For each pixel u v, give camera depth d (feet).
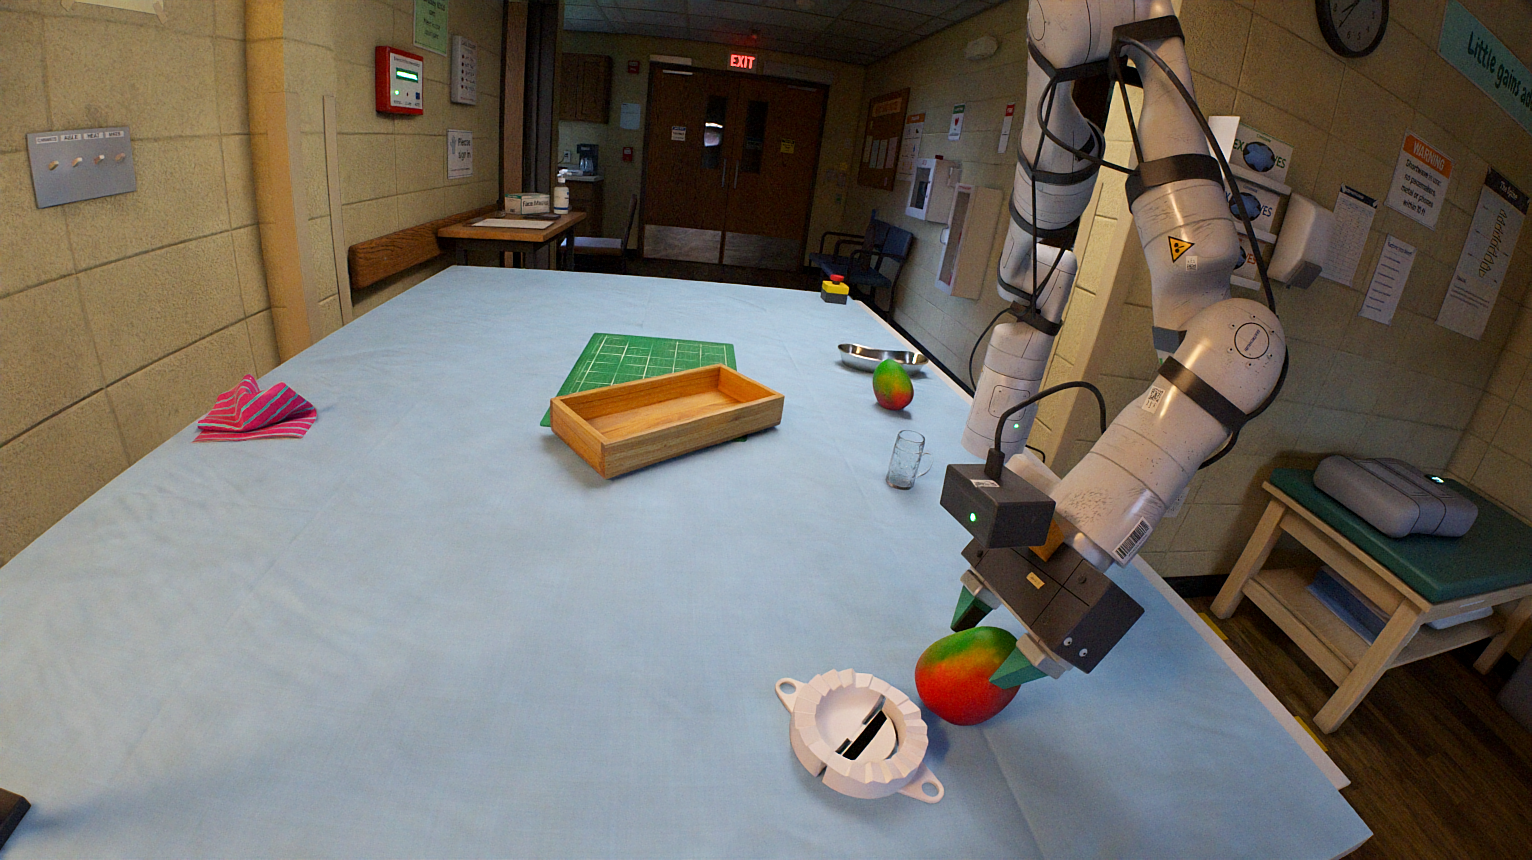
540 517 1.985
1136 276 4.360
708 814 1.111
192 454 1.971
